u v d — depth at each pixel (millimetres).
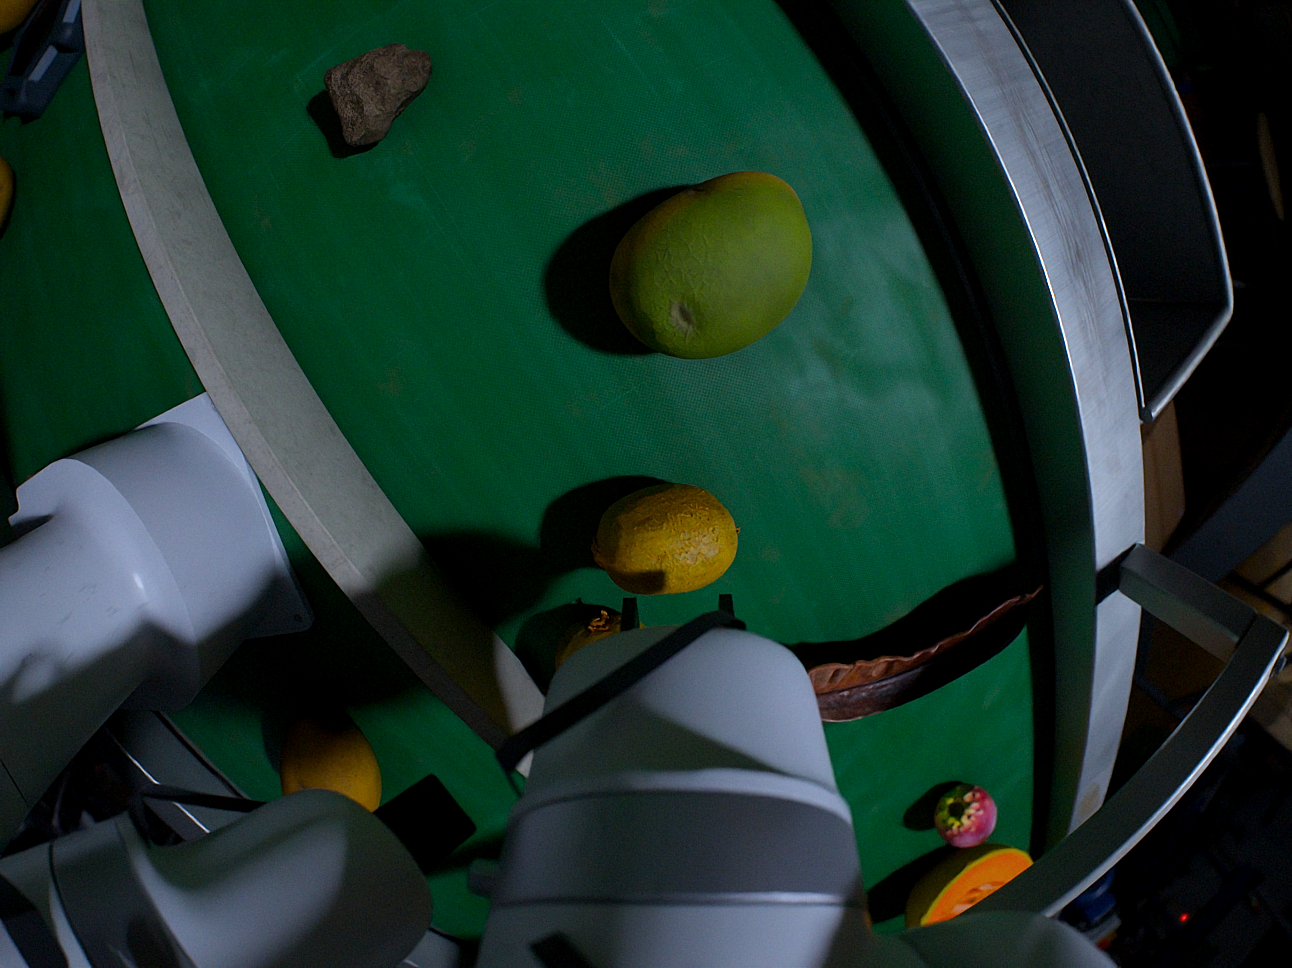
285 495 150
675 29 165
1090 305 164
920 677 239
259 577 193
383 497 203
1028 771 341
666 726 98
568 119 174
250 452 144
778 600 244
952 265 204
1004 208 158
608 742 98
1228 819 2501
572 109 173
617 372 206
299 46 145
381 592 167
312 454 168
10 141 102
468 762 258
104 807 662
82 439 180
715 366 209
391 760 255
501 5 154
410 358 195
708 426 216
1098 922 541
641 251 152
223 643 165
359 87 136
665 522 180
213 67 138
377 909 67
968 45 129
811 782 87
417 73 145
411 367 196
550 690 126
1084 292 162
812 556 239
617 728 100
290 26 140
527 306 195
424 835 98
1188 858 2516
